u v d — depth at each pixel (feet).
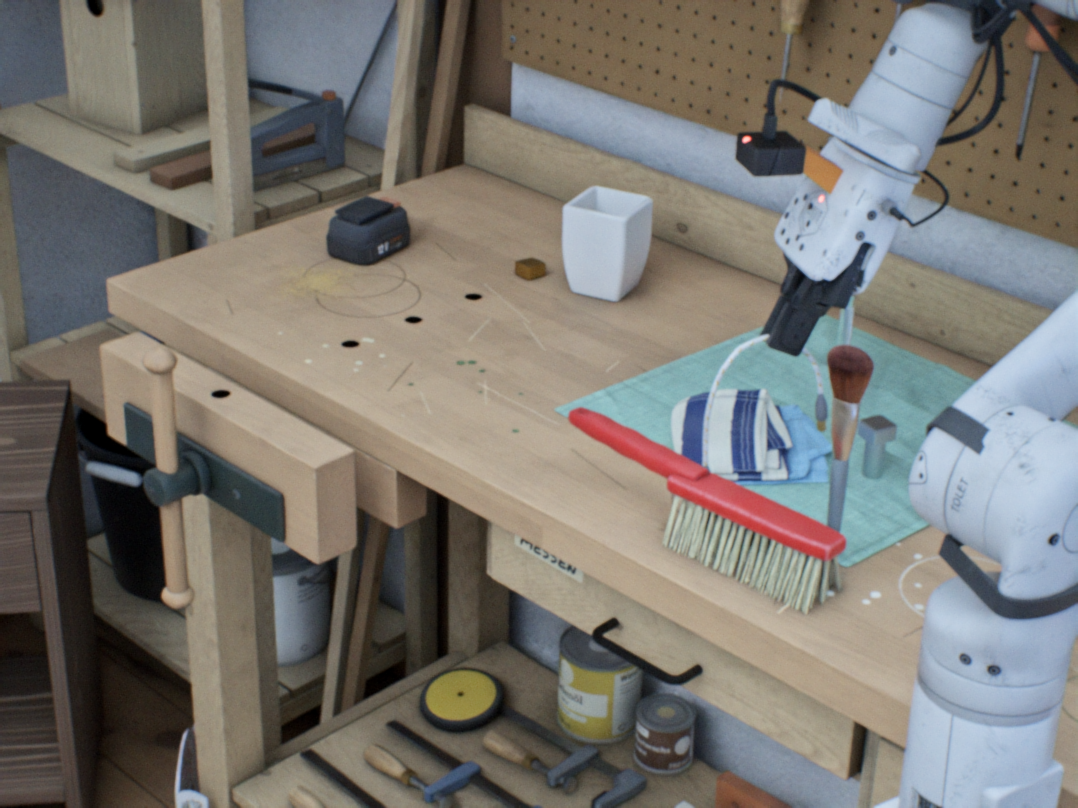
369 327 6.398
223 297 6.587
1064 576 3.687
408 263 6.881
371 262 6.847
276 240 7.043
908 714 4.599
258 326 6.387
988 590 3.688
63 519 7.969
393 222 6.902
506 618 8.556
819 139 6.482
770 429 5.648
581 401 5.944
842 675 4.718
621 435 5.266
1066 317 3.829
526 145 7.491
